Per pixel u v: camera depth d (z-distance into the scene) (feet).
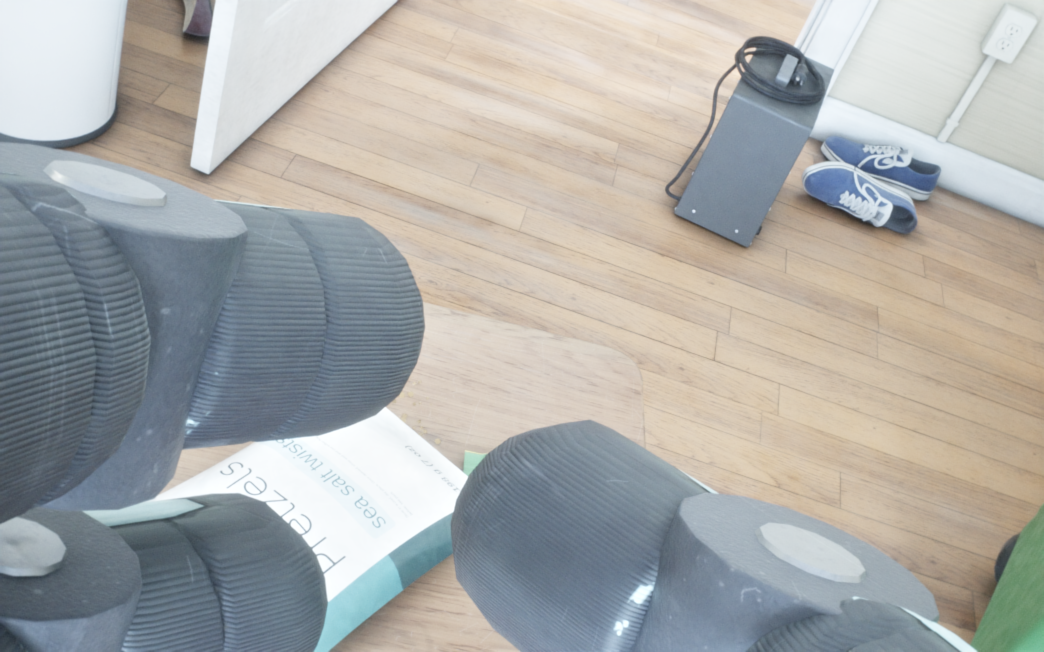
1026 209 9.014
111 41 6.211
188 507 0.358
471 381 2.911
